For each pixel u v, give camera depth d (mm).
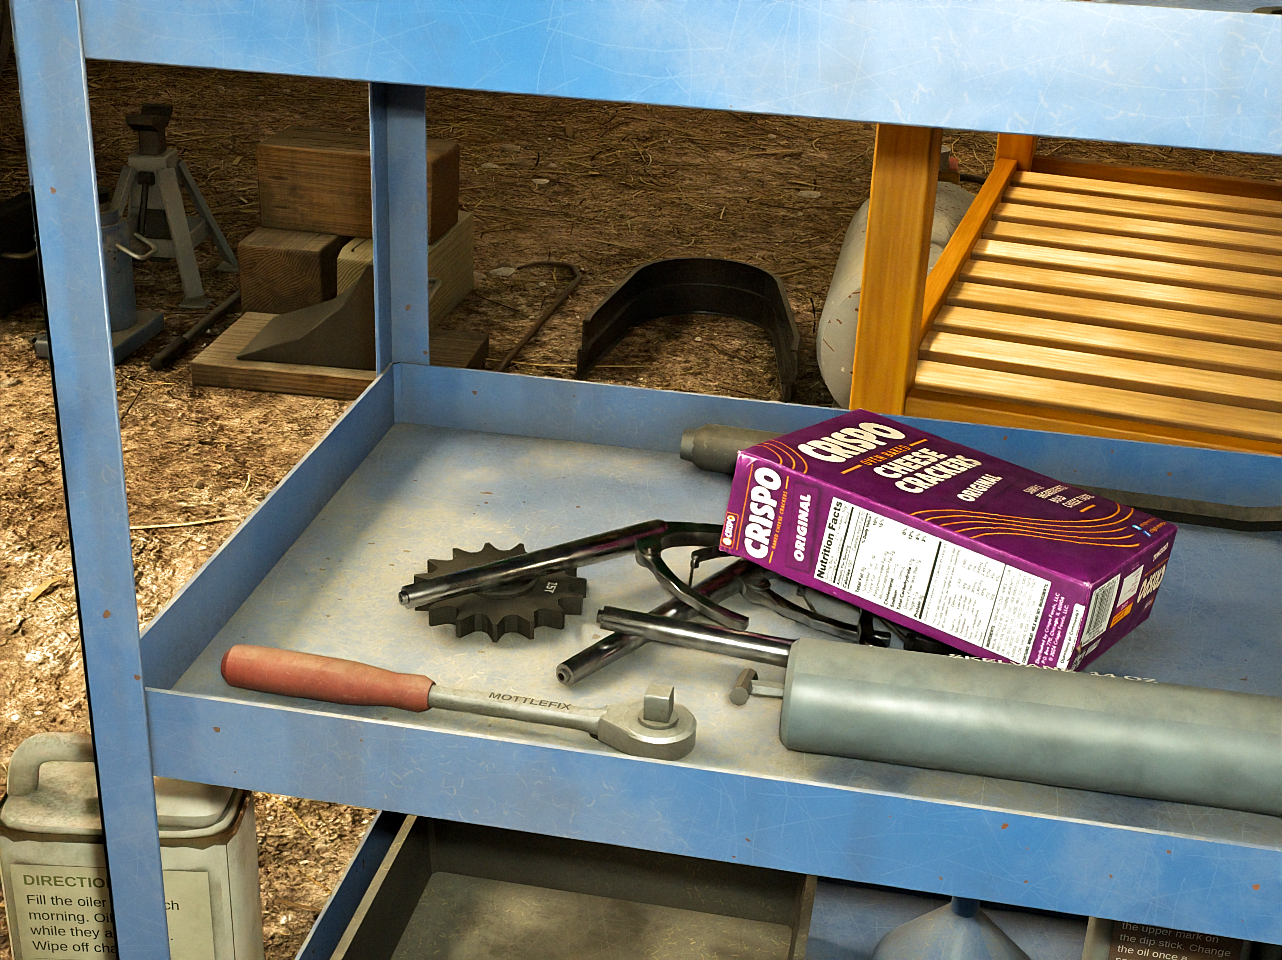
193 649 941
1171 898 768
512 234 3337
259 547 1020
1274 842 831
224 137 3919
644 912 1302
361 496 1140
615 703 885
